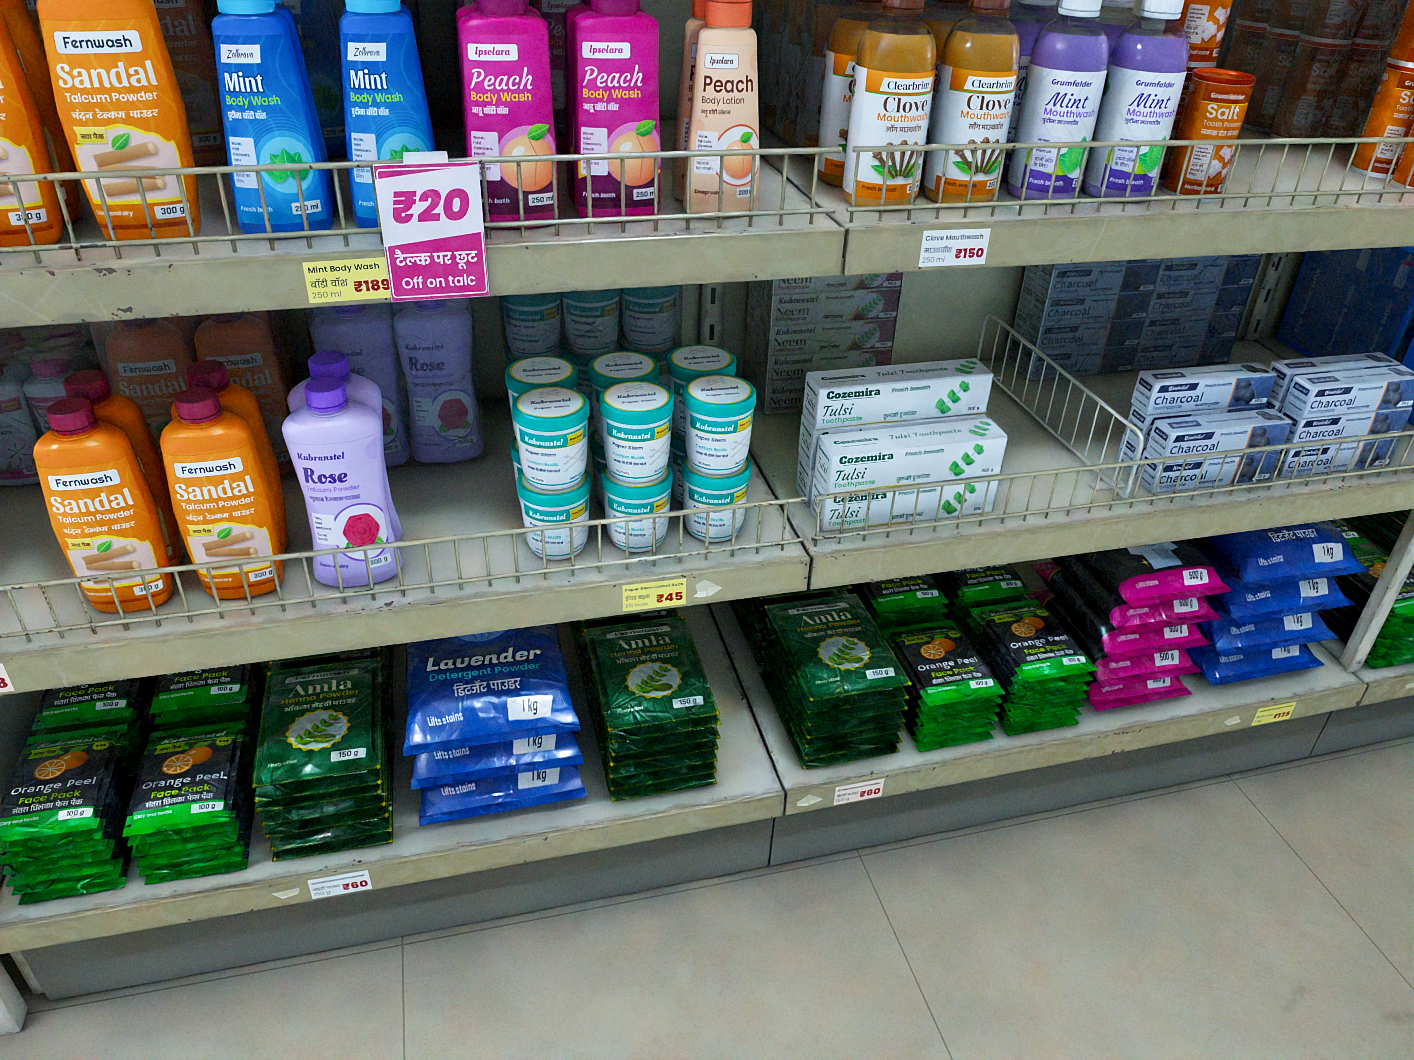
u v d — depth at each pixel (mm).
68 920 1065
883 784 1284
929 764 1293
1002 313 1462
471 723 1125
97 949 1143
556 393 981
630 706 1176
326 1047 1144
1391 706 1554
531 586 998
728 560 1046
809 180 991
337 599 970
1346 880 1384
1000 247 910
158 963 1179
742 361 1399
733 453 1008
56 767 1093
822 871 1371
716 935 1284
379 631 966
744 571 1039
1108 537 1146
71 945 1129
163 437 868
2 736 1189
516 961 1243
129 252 763
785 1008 1206
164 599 948
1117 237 935
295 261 765
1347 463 1245
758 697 1386
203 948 1184
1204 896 1356
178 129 742
